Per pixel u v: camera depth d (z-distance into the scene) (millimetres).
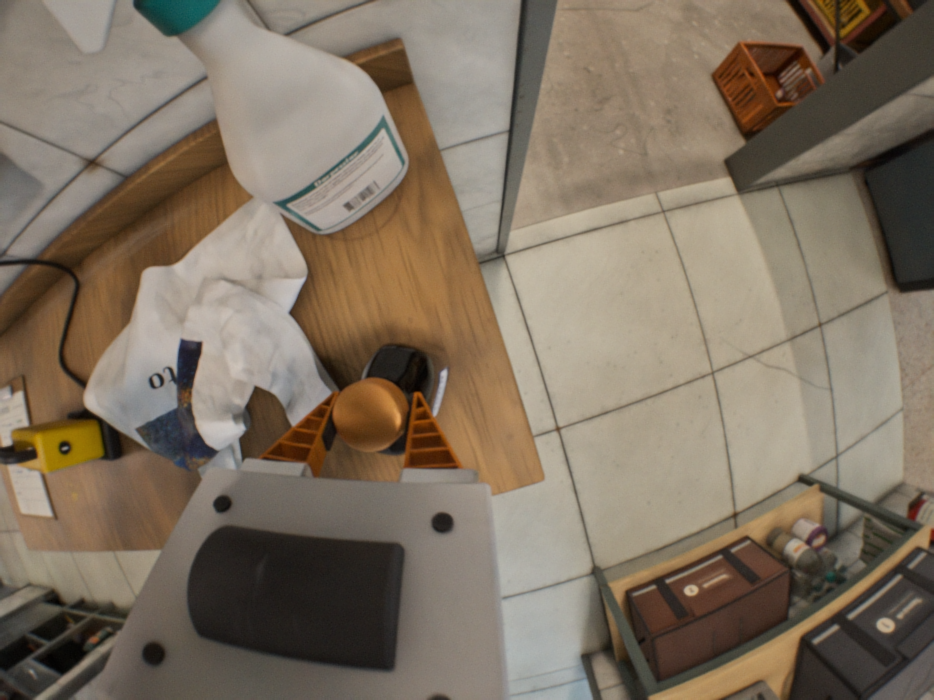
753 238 1118
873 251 1067
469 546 90
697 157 1128
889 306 1062
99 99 166
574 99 1156
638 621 930
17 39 82
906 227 899
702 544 1140
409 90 290
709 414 1138
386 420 151
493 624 71
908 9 258
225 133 151
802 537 918
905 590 415
